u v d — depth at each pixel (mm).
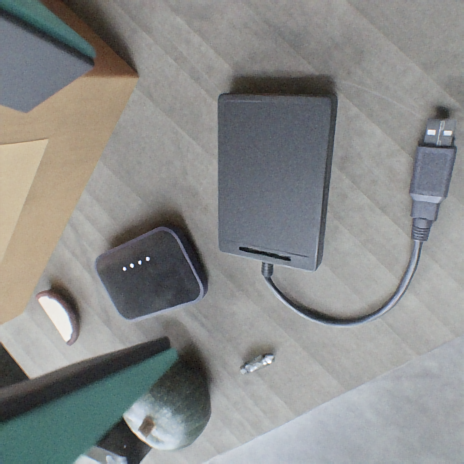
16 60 63
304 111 198
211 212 260
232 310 277
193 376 290
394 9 178
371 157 202
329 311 241
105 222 311
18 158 225
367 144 201
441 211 195
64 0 263
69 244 341
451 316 208
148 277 286
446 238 198
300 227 219
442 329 212
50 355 413
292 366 268
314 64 202
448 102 180
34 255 332
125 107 267
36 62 64
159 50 241
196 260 269
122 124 273
